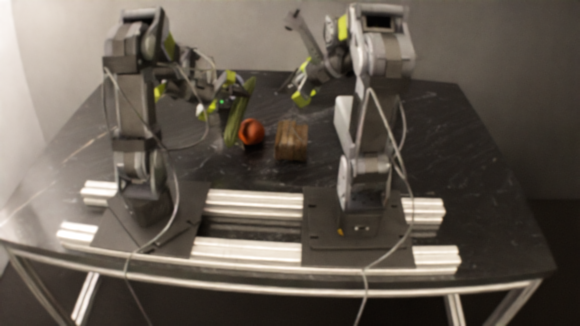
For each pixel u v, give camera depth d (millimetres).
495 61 1401
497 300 1385
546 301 1335
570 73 1365
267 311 1397
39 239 704
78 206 792
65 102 1656
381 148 600
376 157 603
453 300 1170
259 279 674
